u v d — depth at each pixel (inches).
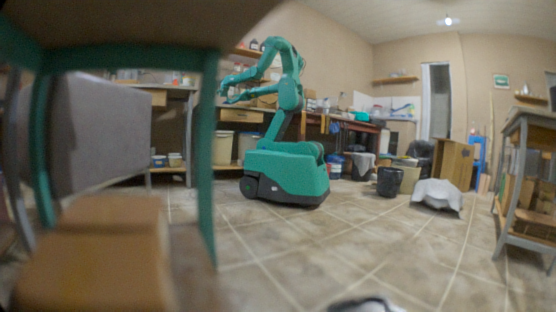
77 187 16.40
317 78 112.98
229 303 11.09
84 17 6.98
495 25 46.19
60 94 11.85
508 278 12.18
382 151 113.70
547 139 12.76
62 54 9.48
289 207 53.90
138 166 33.58
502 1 25.35
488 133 73.69
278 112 58.92
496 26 46.23
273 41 48.43
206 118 20.88
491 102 67.99
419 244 32.45
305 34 103.47
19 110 8.88
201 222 22.15
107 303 4.06
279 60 97.31
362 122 94.53
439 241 32.15
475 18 53.90
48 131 11.02
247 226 40.70
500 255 19.34
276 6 11.59
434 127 155.27
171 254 15.42
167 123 73.31
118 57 14.27
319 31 108.75
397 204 58.31
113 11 8.26
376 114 136.35
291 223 43.92
